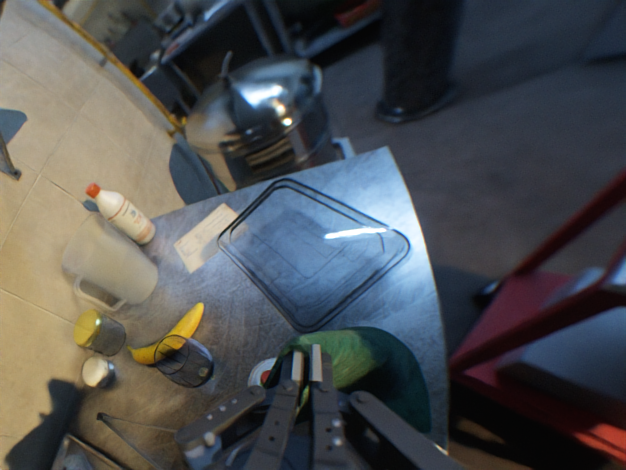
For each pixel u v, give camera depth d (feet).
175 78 4.860
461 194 1.078
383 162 0.558
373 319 0.537
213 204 1.466
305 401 0.511
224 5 2.601
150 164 2.476
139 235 1.871
